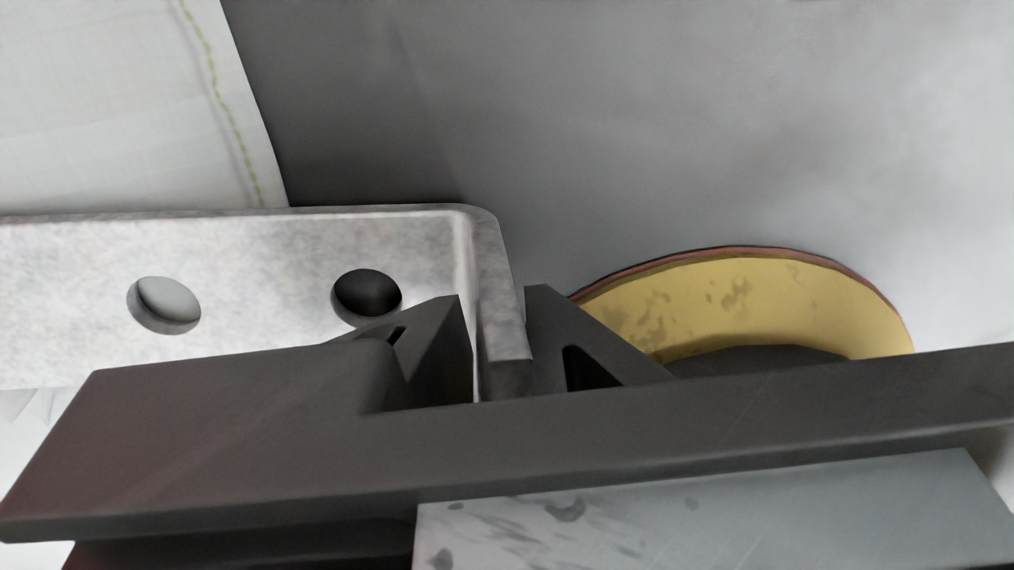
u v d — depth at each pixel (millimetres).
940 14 112
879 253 141
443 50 105
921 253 142
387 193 118
